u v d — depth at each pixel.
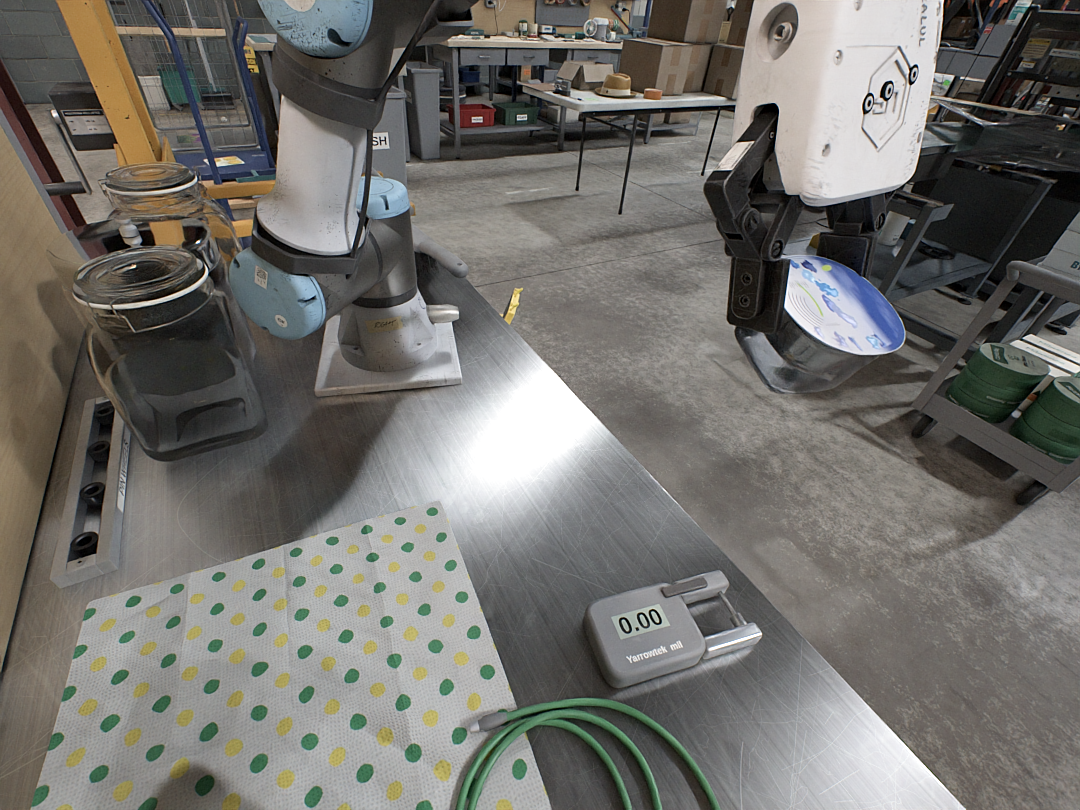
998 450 1.614
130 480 0.489
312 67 0.327
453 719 0.344
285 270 0.420
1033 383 1.562
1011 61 2.536
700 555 0.457
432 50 4.574
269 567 0.425
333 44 0.305
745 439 1.845
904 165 0.256
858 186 0.241
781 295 0.259
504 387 0.634
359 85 0.342
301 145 0.369
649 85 3.321
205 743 0.326
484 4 4.572
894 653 1.255
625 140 5.592
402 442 0.549
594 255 3.077
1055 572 1.466
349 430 0.559
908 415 2.006
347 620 0.393
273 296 0.444
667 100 3.229
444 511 0.479
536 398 0.621
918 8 0.219
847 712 0.361
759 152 0.229
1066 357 1.739
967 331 1.597
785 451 1.806
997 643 1.289
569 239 3.257
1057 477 1.498
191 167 3.406
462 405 0.603
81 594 0.399
